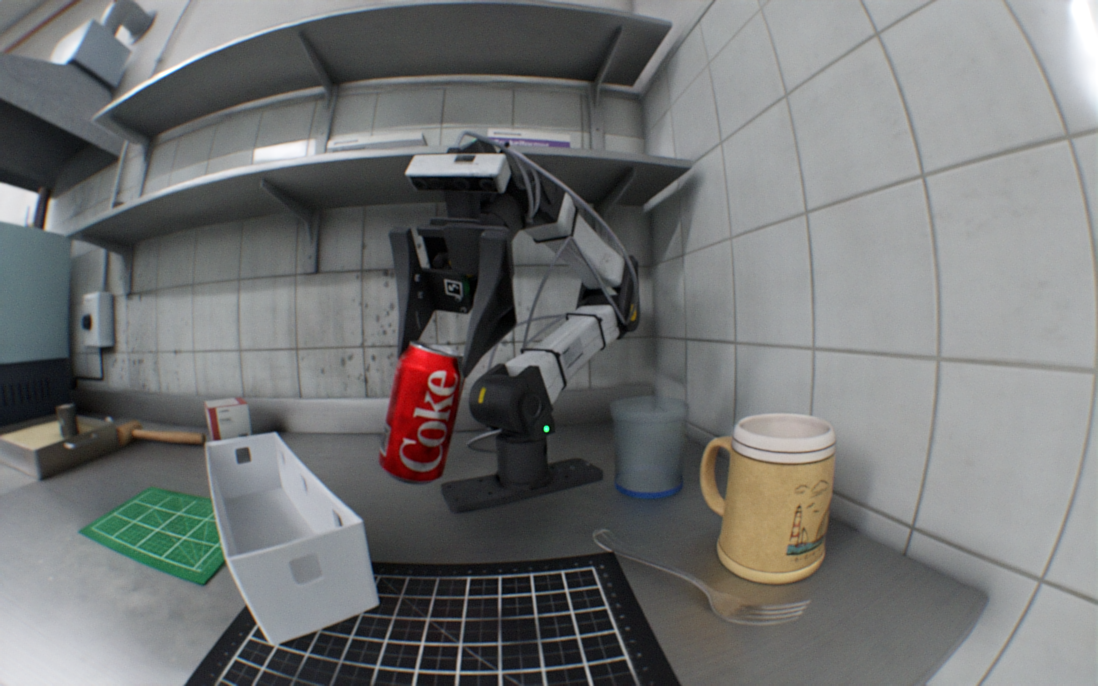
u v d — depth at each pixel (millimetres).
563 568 278
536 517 373
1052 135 83
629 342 785
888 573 200
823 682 125
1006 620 91
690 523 344
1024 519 114
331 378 655
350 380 665
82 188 395
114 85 354
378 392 678
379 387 678
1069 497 78
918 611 146
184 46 486
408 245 312
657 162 541
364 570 207
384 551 288
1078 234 82
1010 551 117
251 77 489
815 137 329
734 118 464
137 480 265
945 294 210
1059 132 75
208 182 387
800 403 384
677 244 672
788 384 405
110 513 163
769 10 341
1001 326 160
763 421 308
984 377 175
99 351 467
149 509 218
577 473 469
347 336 662
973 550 154
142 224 422
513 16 518
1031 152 107
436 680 151
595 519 366
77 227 275
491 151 384
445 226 309
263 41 405
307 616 165
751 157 442
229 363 599
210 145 560
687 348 653
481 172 288
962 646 120
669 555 292
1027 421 132
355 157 445
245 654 117
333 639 165
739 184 475
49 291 265
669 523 348
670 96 641
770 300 434
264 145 600
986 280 171
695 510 370
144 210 373
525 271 736
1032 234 124
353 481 436
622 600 234
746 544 248
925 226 223
